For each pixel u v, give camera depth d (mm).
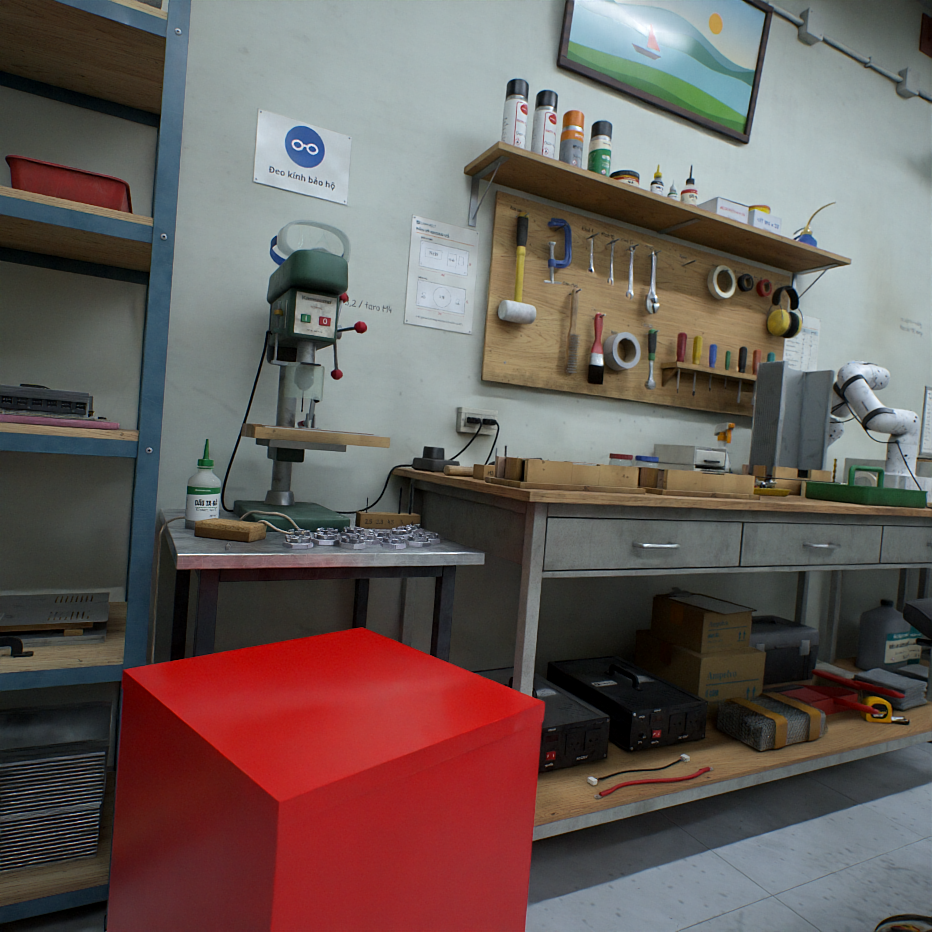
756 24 2277
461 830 762
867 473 2292
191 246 1540
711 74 2228
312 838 611
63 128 1410
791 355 2543
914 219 2876
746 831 1654
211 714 746
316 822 613
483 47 1862
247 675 874
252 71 1581
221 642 1621
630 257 2073
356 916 656
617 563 1337
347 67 1686
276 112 1611
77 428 1108
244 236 1593
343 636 1079
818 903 1397
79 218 1092
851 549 1701
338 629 1759
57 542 1447
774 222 2223
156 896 760
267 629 1671
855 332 2727
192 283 1545
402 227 1779
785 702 1810
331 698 819
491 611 1979
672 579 2320
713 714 1859
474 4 1842
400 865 695
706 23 2182
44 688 1451
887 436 2873
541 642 2071
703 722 1697
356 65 1697
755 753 1654
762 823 1697
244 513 1403
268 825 594
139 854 800
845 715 1968
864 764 2097
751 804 1789
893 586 2958
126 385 1493
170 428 1540
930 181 2917
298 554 1091
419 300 1811
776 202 2461
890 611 2583
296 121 1631
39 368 1414
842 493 1797
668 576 2310
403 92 1760
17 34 1214
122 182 1178
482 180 1884
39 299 1407
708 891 1408
